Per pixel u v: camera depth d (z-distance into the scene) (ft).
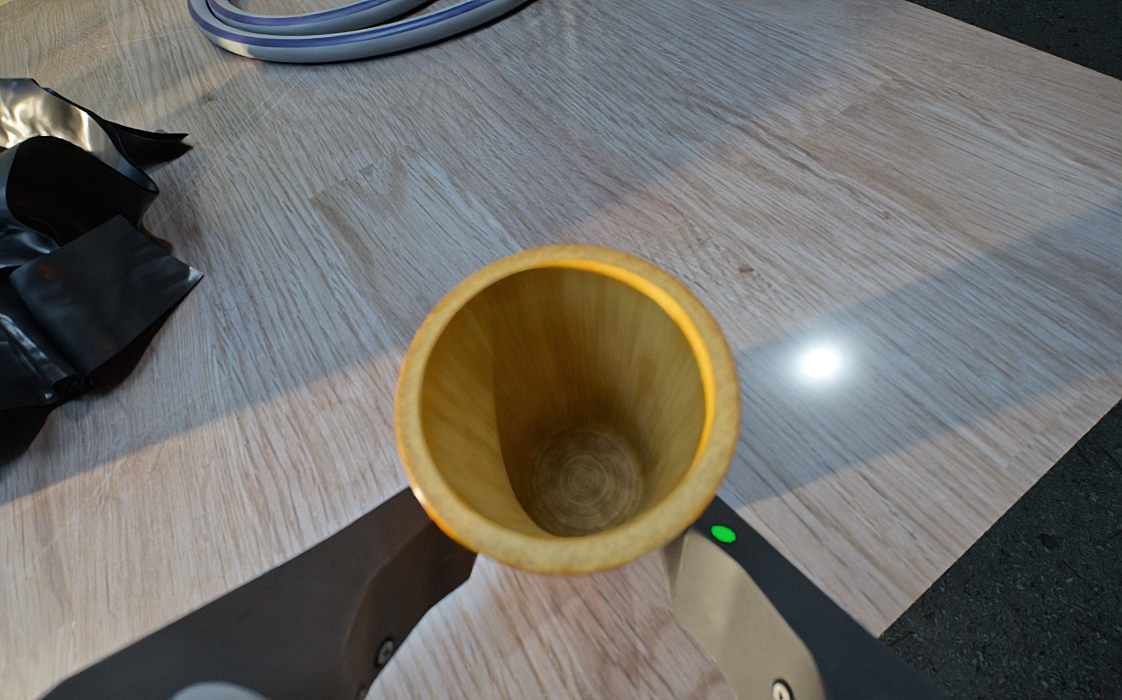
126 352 0.735
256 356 0.697
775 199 0.709
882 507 0.490
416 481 0.209
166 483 0.615
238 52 1.120
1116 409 2.817
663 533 0.185
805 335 0.596
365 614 0.242
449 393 0.269
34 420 0.695
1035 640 2.354
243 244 0.820
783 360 0.583
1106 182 0.646
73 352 0.647
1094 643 2.319
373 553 0.266
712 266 0.666
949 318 0.581
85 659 0.523
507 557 0.188
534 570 0.184
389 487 0.572
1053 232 0.619
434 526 0.308
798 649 0.240
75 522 0.606
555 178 0.795
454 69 0.998
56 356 0.630
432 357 0.245
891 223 0.660
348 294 0.732
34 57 1.311
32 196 0.730
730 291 0.642
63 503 0.621
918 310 0.591
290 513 0.573
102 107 1.122
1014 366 0.542
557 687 0.453
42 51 1.323
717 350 0.220
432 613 0.499
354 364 0.666
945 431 0.518
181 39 1.242
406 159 0.873
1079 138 0.688
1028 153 0.687
